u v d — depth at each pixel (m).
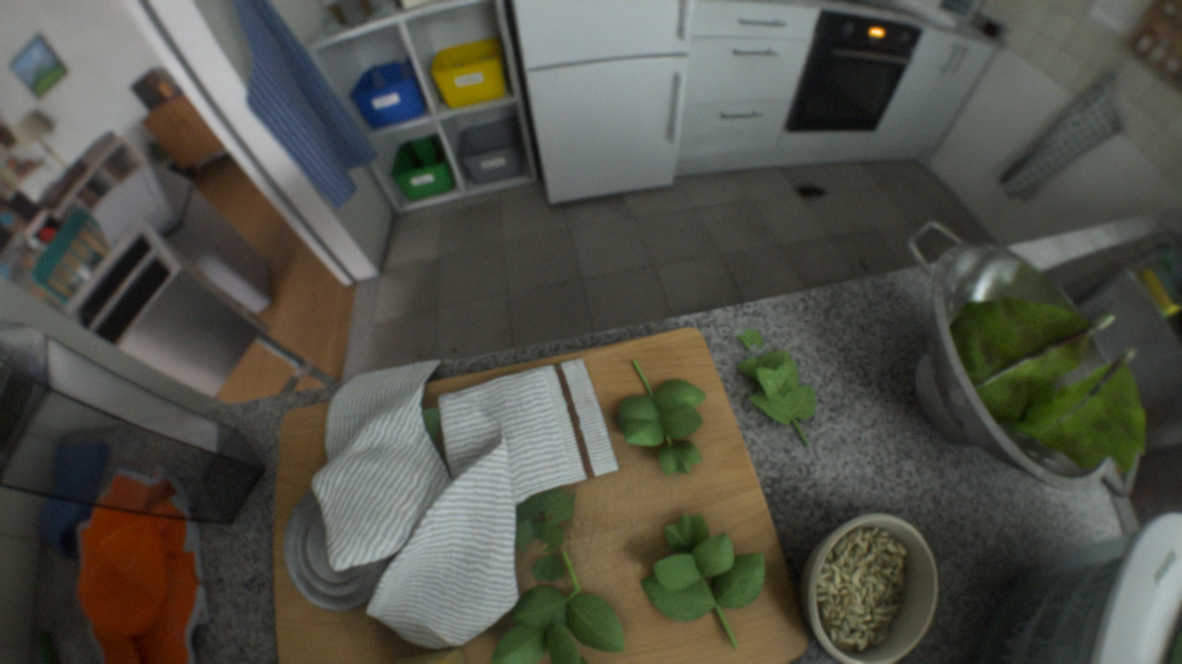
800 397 0.283
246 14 0.662
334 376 1.312
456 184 1.832
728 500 0.231
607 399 0.273
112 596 0.165
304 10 0.998
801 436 0.266
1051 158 1.043
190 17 0.526
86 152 1.368
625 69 1.180
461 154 1.660
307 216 1.196
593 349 0.295
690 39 1.109
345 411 0.269
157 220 0.931
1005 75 1.158
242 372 1.334
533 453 0.243
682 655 0.181
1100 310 0.402
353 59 1.322
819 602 0.180
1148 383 0.309
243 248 1.442
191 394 0.546
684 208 1.682
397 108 1.346
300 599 0.195
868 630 0.166
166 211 0.943
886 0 1.166
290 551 0.184
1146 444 0.301
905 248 1.524
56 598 0.158
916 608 0.164
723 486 0.236
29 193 1.666
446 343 1.369
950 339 0.197
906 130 1.628
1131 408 0.123
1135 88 0.583
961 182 1.653
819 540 0.228
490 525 0.210
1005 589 0.178
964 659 0.159
